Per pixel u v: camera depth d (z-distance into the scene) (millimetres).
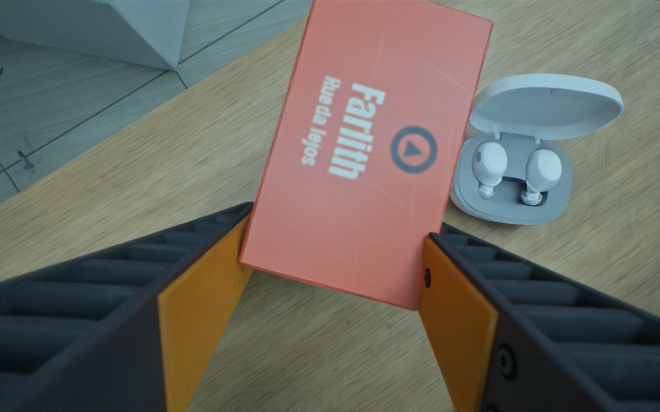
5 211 182
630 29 206
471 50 85
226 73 191
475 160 173
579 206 201
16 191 1058
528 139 176
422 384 193
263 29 1118
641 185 204
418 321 193
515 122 181
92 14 803
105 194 186
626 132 204
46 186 184
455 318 60
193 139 189
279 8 1123
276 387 188
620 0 206
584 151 202
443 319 66
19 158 1061
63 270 52
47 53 1076
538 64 202
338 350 190
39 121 1068
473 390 52
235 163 190
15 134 1063
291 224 81
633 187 203
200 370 61
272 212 81
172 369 50
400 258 83
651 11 207
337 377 190
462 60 85
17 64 1069
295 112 82
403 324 193
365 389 191
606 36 205
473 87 85
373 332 192
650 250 203
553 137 179
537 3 203
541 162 170
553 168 170
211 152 189
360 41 84
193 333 57
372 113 83
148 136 188
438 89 85
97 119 1080
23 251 182
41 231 183
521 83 141
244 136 191
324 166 82
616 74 205
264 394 187
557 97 159
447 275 66
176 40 1059
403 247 83
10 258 182
